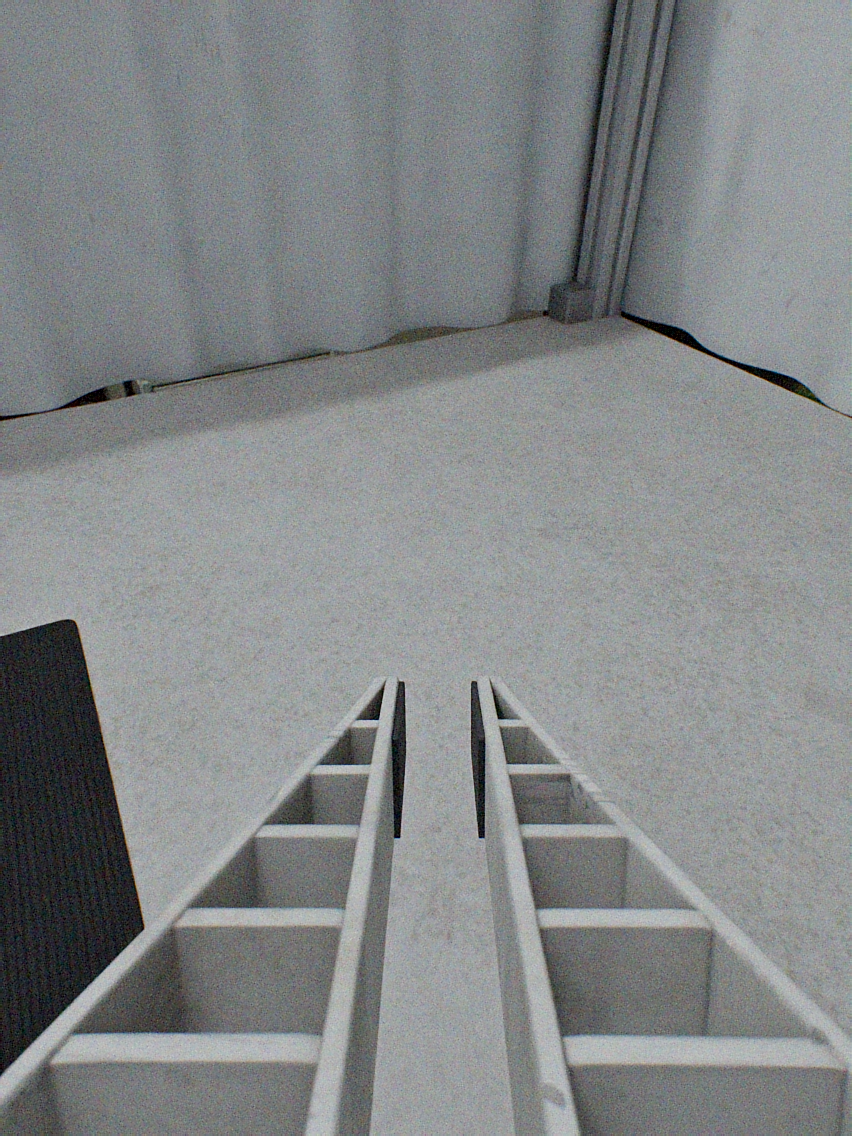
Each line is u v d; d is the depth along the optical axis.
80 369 0.689
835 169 0.661
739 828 0.346
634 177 0.807
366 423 0.665
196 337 0.720
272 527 0.533
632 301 0.898
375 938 0.079
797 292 0.725
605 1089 0.056
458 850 0.334
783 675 0.425
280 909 0.072
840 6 0.614
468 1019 0.280
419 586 0.483
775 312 0.746
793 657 0.436
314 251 0.743
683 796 0.359
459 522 0.542
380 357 0.786
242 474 0.591
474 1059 0.269
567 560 0.508
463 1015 0.281
